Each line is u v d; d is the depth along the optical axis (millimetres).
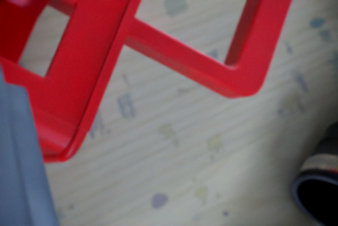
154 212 609
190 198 623
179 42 506
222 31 645
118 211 596
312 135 678
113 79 600
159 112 616
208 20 640
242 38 533
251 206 647
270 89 662
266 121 658
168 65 517
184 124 625
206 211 629
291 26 675
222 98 641
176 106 622
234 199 641
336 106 692
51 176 574
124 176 600
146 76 613
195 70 511
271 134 660
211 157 633
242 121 648
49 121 382
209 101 636
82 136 386
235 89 521
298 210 667
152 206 608
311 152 677
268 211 654
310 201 661
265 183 654
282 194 661
